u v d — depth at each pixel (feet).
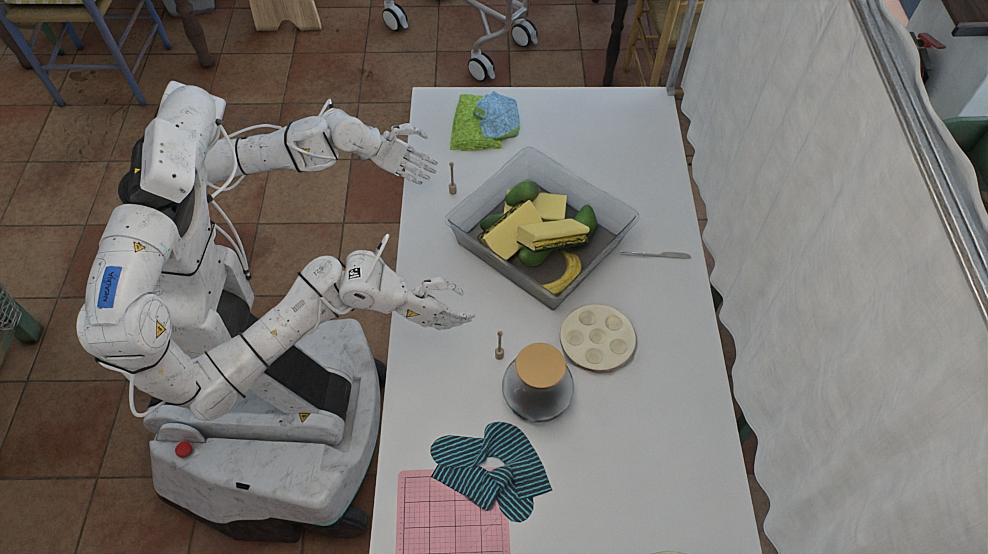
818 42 3.935
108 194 9.331
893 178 3.162
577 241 5.609
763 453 4.705
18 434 7.568
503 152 6.442
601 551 4.572
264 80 10.468
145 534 6.992
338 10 11.319
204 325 4.663
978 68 6.118
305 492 5.931
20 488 7.257
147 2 10.179
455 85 10.361
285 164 5.201
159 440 6.195
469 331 5.451
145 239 3.738
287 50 10.819
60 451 7.460
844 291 3.645
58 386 7.860
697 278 5.683
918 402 2.995
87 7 8.858
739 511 4.697
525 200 5.788
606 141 6.497
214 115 4.430
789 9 4.380
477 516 4.690
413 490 4.788
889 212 3.222
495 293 5.632
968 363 2.690
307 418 5.967
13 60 10.758
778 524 4.425
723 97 5.465
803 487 4.082
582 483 4.809
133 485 7.254
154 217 3.817
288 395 5.730
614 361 5.212
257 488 5.962
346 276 4.563
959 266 2.750
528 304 5.574
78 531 7.018
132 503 7.156
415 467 4.884
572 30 10.983
